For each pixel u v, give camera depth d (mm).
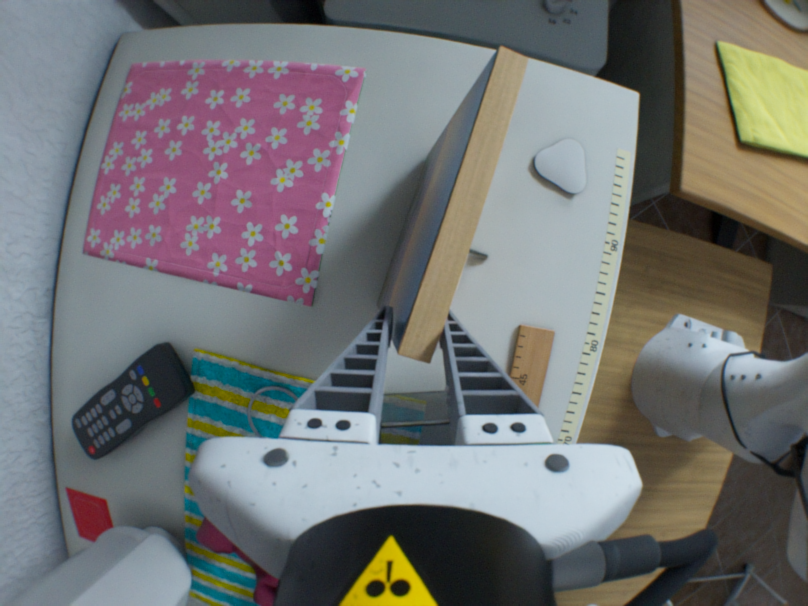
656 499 518
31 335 369
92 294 387
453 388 127
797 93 366
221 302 377
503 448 90
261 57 360
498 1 436
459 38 450
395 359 370
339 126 353
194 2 430
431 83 353
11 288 328
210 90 358
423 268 169
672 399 424
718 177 394
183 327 381
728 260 490
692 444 509
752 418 280
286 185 359
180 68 359
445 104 353
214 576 394
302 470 83
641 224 498
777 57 370
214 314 378
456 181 162
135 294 383
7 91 252
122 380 362
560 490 77
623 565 68
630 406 513
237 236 365
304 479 81
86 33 324
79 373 394
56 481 420
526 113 349
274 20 628
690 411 387
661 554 69
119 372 390
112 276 384
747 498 1129
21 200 318
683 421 411
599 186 349
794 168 382
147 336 385
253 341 377
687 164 396
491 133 161
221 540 332
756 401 280
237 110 358
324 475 82
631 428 514
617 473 81
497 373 134
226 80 357
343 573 51
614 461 85
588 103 344
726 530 1142
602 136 345
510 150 352
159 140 365
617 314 507
